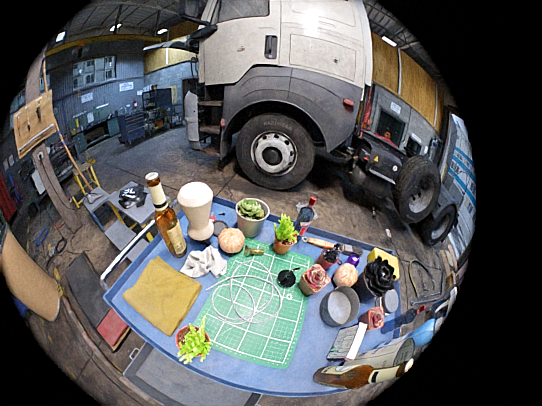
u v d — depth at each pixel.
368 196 2.090
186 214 0.297
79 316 0.500
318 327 0.216
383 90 2.259
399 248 1.141
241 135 1.759
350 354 0.105
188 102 1.688
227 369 0.157
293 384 0.113
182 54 4.244
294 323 0.232
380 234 1.383
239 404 0.274
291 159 1.692
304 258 0.364
